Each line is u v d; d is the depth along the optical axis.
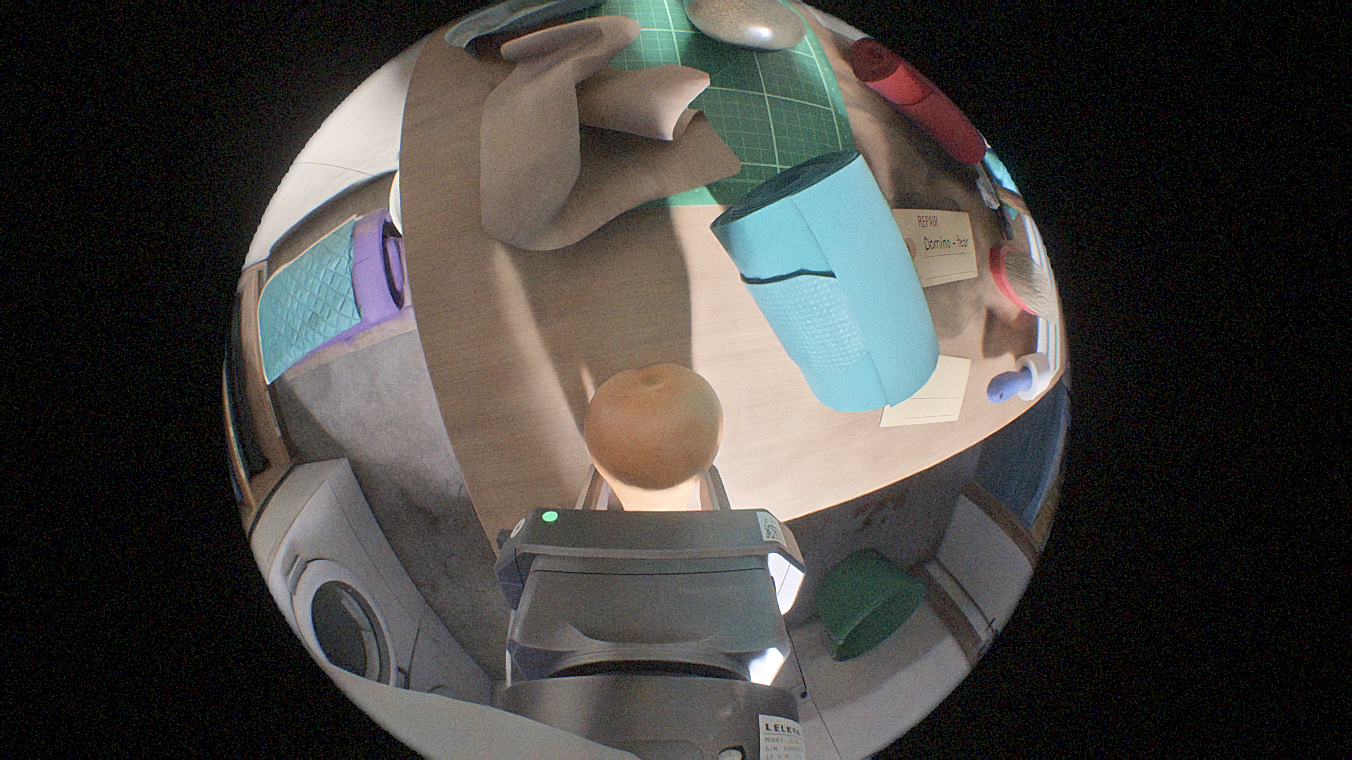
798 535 1.381
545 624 0.094
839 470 0.263
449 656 1.184
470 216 0.168
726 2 0.089
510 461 0.218
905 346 0.143
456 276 0.178
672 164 0.159
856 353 0.149
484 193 0.129
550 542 0.125
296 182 0.364
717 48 0.146
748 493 0.254
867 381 0.157
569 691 0.061
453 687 1.072
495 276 0.182
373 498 1.046
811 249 0.129
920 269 0.217
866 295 0.132
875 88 0.145
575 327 0.198
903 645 1.288
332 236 0.586
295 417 0.893
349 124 0.325
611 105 0.124
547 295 0.190
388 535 1.102
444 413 0.201
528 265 0.183
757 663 0.088
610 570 0.116
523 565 0.125
